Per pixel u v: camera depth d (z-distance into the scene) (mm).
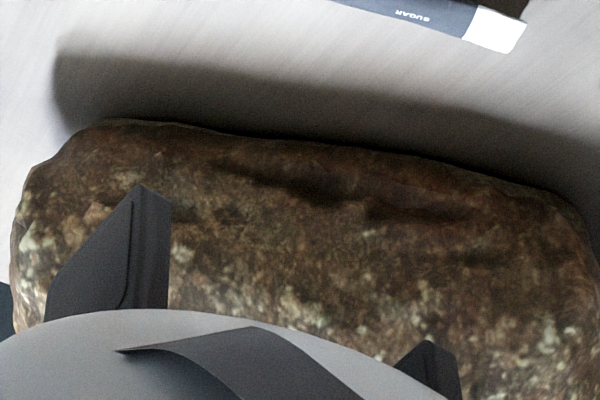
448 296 262
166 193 285
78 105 317
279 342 124
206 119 304
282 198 278
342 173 283
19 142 346
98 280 149
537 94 254
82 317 128
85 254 157
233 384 114
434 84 262
